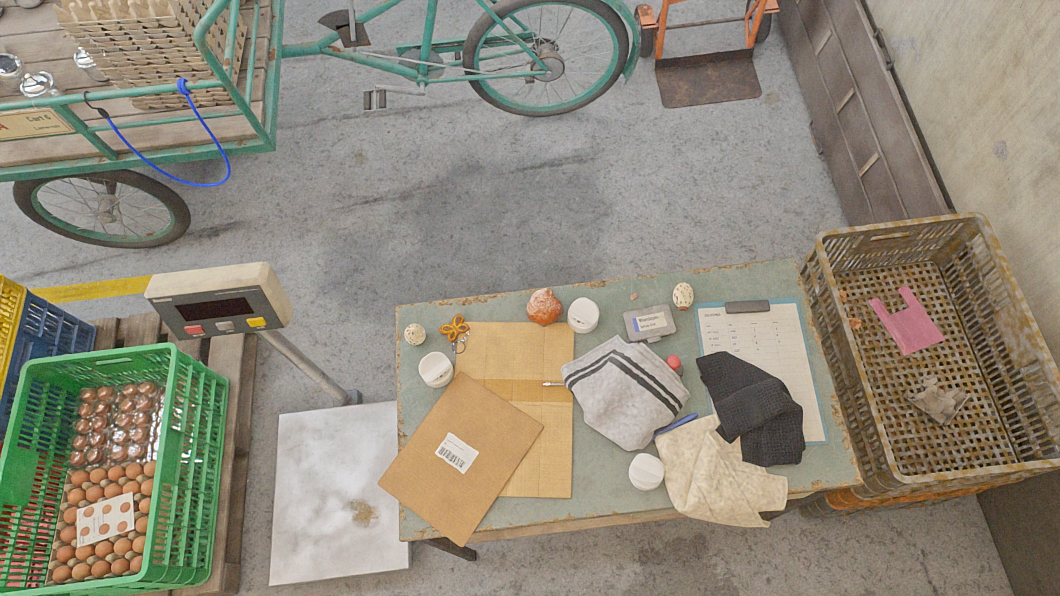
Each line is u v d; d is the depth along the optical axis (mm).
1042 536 1755
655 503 1301
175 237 2452
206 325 1420
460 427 1372
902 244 1747
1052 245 1596
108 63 1835
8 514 1816
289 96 2790
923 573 1936
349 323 2347
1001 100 1706
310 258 2464
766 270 1496
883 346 1768
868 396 1479
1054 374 1480
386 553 1929
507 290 2372
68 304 2431
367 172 2612
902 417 1868
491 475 1329
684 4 2900
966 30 1806
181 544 1789
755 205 2468
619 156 2587
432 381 1396
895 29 2137
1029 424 1593
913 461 1644
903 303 1827
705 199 2489
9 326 1893
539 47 2412
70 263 2502
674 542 2000
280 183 2609
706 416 1346
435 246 2460
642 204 2493
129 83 2067
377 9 2132
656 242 2423
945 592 1913
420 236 2481
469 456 1347
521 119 2684
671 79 2726
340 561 1926
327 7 2993
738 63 2743
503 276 2395
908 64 2088
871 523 1997
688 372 1407
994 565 1936
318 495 2006
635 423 1316
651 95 2703
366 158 2640
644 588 1952
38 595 1652
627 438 1319
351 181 2598
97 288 2452
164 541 1820
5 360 1855
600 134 2635
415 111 2726
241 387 2249
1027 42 1599
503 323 1468
